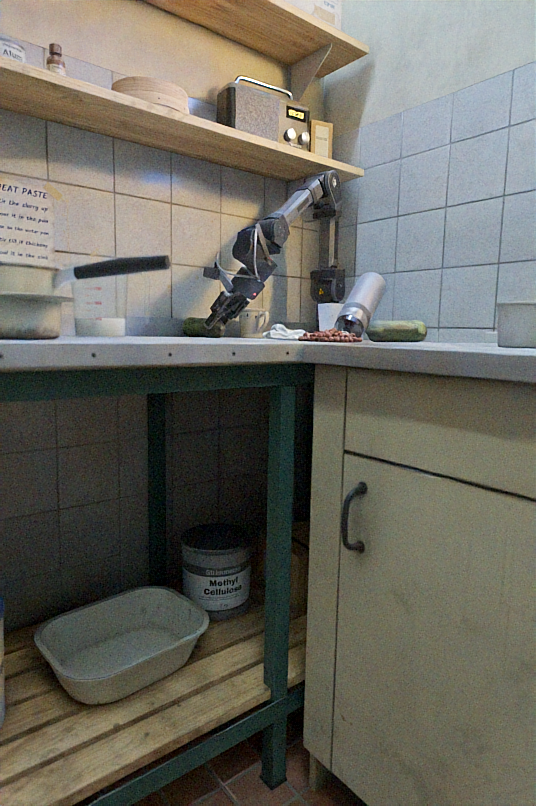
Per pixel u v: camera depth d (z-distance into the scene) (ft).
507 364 2.037
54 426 4.069
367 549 2.795
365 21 4.909
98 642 3.735
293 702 3.407
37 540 4.088
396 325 3.955
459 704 2.414
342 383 2.859
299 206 4.328
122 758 2.769
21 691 3.260
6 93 3.351
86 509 4.306
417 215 4.606
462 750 2.417
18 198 3.723
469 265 4.256
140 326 4.368
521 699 2.178
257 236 3.957
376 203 4.949
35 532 4.071
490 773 2.313
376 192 4.940
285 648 3.321
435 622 2.487
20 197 3.730
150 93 3.644
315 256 5.562
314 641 3.182
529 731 2.161
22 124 3.691
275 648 3.267
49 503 4.112
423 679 2.564
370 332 3.954
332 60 4.951
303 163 4.613
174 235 4.516
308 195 4.412
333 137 5.319
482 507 2.259
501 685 2.244
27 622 4.111
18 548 4.005
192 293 4.691
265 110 4.467
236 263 4.947
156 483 4.485
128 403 4.430
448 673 2.449
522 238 3.908
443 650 2.462
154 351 2.396
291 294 5.415
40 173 3.800
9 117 3.636
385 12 4.728
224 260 4.860
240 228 4.930
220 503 5.153
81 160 3.967
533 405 2.061
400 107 4.670
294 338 3.788
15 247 3.747
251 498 5.393
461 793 2.437
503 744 2.255
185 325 4.469
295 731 3.901
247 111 4.378
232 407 5.110
